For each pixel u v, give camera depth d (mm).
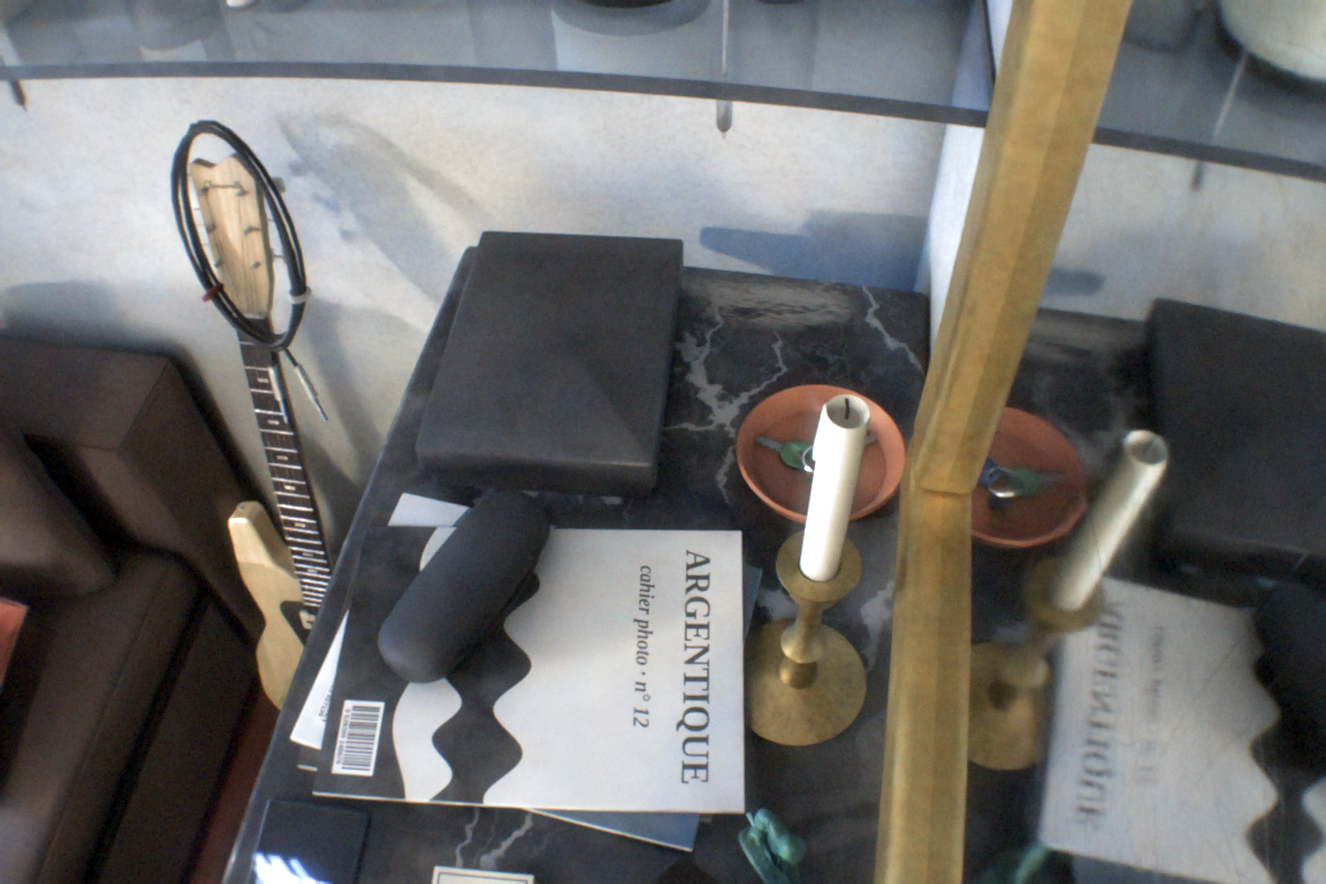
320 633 738
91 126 1099
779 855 584
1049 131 416
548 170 1062
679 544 759
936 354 578
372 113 1035
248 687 1675
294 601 1414
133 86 1045
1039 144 422
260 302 1117
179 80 1031
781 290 943
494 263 896
